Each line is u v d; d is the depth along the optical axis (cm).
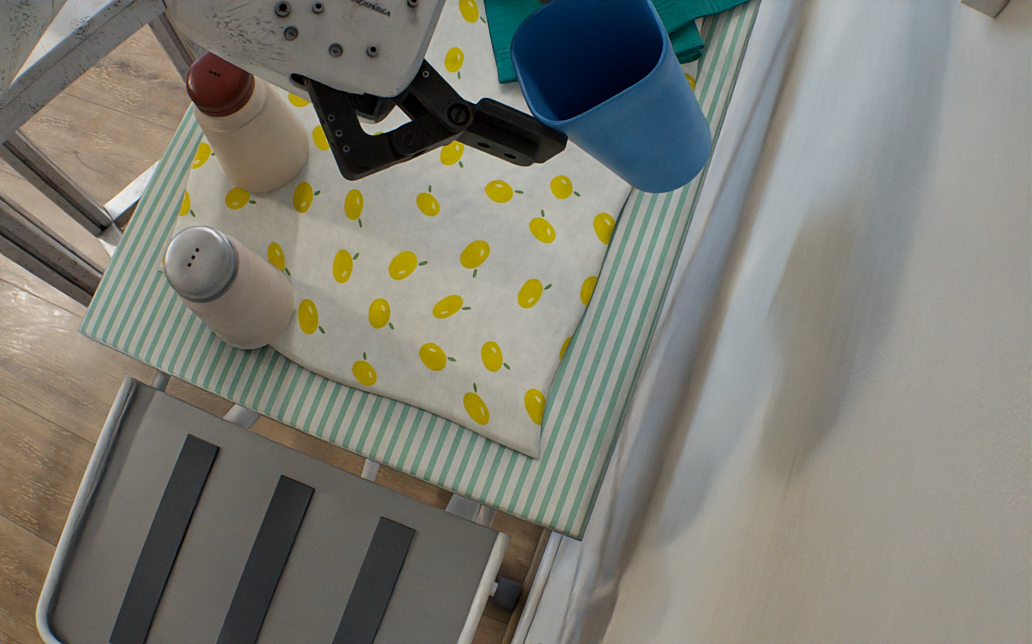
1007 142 19.9
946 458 18.0
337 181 55.7
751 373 41.7
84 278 88.4
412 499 53.4
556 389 52.9
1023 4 21.0
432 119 33.2
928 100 27.6
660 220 56.0
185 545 51.9
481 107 33.1
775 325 40.2
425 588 52.1
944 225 22.8
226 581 51.5
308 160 56.0
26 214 76.4
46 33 60.4
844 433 25.4
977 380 17.8
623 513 69.9
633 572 54.1
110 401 137.7
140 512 52.3
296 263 54.1
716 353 53.9
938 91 26.8
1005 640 12.9
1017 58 20.6
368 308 53.6
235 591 51.1
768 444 33.8
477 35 58.9
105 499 52.3
